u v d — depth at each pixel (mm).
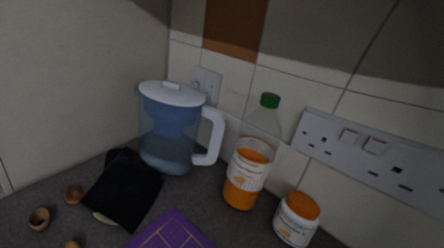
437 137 282
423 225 315
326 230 406
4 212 448
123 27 555
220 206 452
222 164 566
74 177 544
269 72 424
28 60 444
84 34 500
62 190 505
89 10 487
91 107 580
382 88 300
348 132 314
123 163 556
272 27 398
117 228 417
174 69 671
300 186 420
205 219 427
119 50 572
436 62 267
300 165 411
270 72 422
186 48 608
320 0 328
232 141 543
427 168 278
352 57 314
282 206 377
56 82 498
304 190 416
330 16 323
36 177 549
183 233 400
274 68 414
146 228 413
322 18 331
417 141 293
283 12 375
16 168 506
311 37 349
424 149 280
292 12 363
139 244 385
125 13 545
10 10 393
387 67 292
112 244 388
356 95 321
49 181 530
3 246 387
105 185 505
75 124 567
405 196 298
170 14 624
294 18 363
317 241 388
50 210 455
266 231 400
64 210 455
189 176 536
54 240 396
